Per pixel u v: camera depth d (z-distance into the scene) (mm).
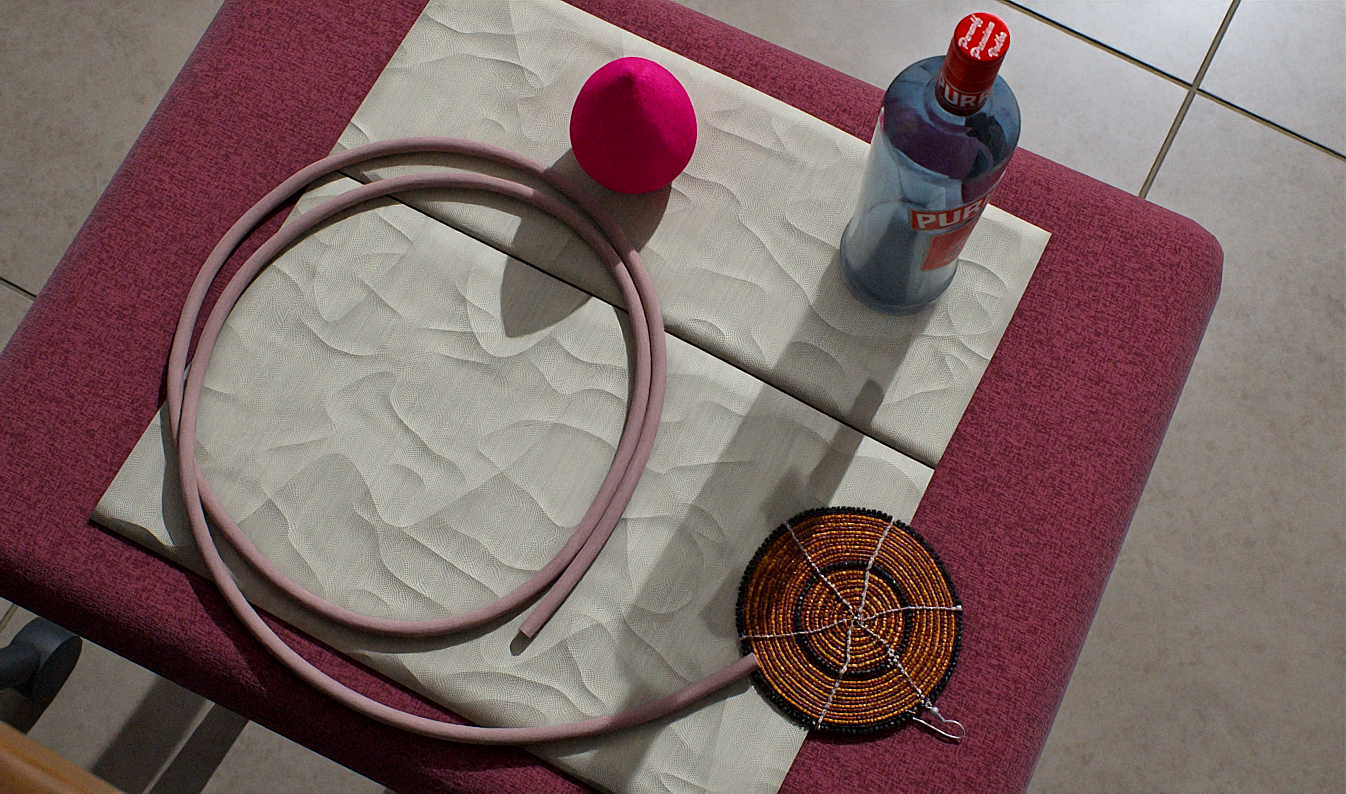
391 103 574
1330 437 1003
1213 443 1001
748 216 563
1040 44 1085
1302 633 966
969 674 517
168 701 943
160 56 1072
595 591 522
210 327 542
